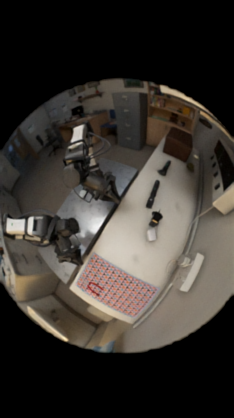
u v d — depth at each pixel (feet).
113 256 1.527
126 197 1.832
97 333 1.686
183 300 0.676
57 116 5.556
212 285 0.432
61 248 1.050
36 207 5.154
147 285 1.308
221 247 0.595
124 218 1.710
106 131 6.436
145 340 0.414
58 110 4.480
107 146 6.184
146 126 4.494
